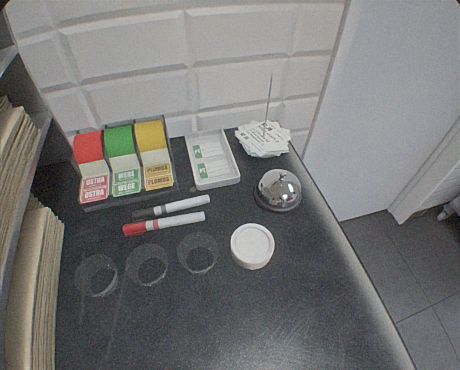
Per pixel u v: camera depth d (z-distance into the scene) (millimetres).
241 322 333
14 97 379
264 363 303
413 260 1346
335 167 1028
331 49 492
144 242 403
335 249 400
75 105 443
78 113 457
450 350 1042
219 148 533
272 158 524
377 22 573
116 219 429
